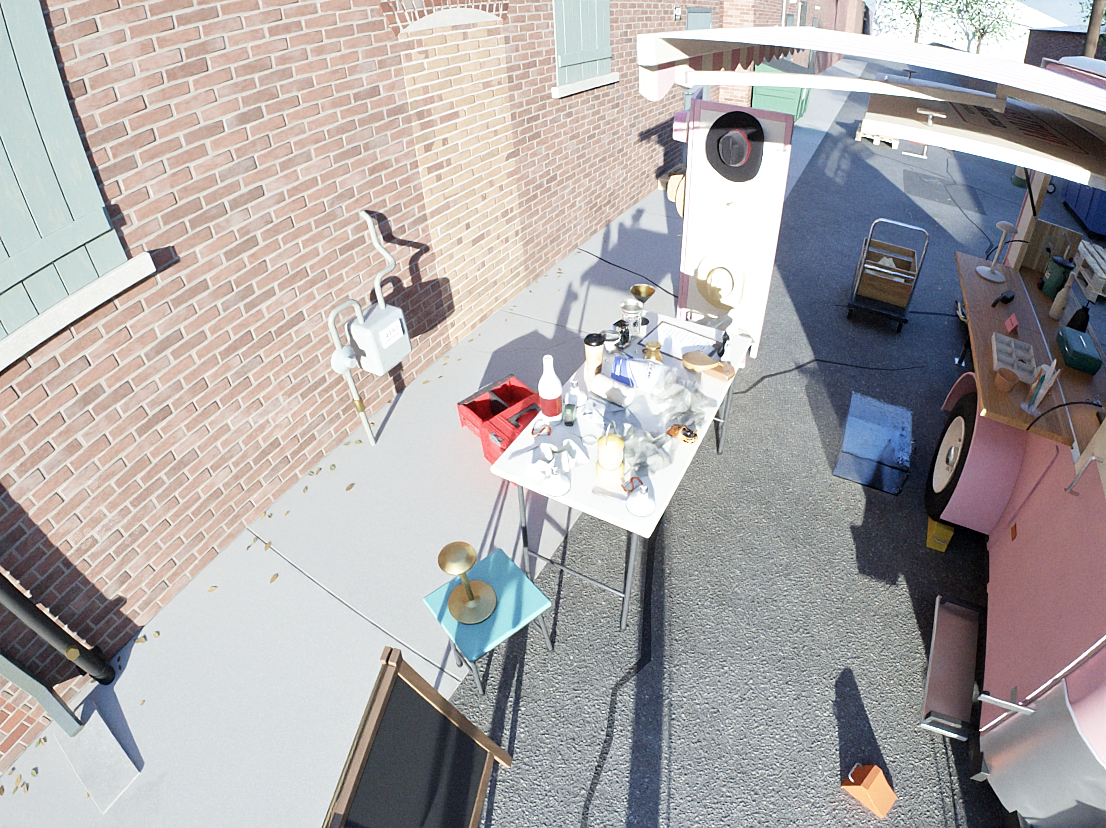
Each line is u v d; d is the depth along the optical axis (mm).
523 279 4306
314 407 2817
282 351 2524
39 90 1173
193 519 2281
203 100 1741
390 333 2751
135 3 1335
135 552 2018
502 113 3407
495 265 3915
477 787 1487
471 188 3407
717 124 2770
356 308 2635
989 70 874
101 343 1694
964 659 1639
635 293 2454
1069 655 1031
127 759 1596
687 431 1943
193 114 1729
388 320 2736
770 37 1003
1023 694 1178
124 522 1945
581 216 4828
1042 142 1153
